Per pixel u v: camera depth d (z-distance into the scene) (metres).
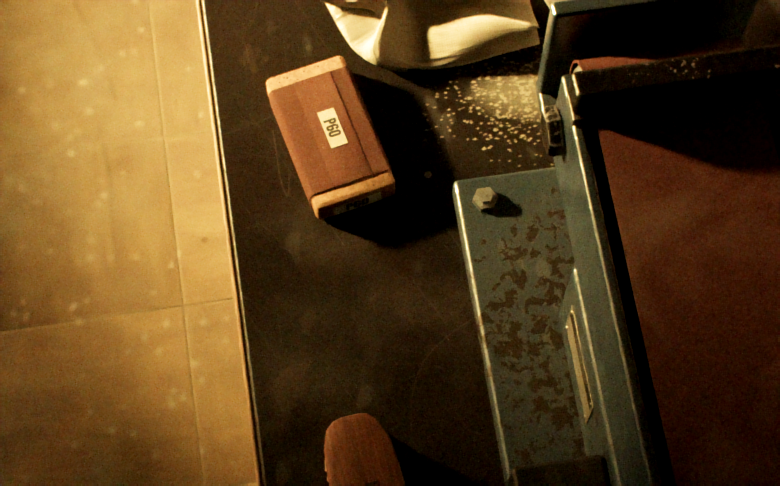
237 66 1.231
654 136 0.976
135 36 2.234
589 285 1.000
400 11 1.227
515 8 1.235
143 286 2.103
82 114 2.191
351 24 1.241
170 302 2.095
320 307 1.162
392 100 1.221
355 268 1.172
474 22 1.213
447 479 1.116
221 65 1.231
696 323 0.934
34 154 2.172
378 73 1.229
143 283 2.104
